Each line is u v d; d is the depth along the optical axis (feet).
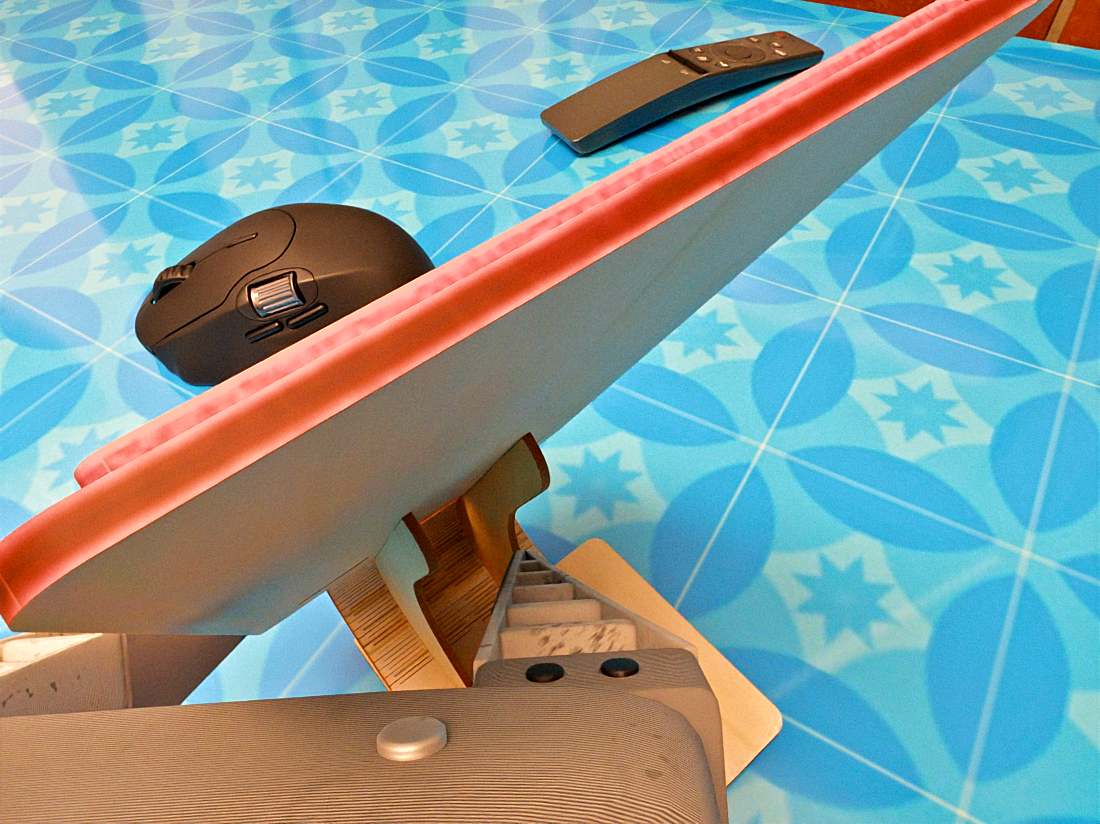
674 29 1.549
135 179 1.292
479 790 0.176
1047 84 1.322
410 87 1.452
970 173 1.163
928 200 1.125
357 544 0.400
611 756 0.194
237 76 1.525
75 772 0.198
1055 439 0.831
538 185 1.210
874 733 0.644
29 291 1.108
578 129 1.233
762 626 0.711
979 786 0.613
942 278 1.011
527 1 1.684
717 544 0.770
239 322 0.892
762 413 0.878
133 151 1.354
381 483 0.240
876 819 0.602
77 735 0.221
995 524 0.767
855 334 0.953
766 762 0.634
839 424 0.861
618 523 0.793
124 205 1.242
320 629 0.735
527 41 1.553
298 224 0.908
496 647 0.340
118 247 1.166
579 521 0.798
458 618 0.712
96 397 0.958
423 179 1.241
